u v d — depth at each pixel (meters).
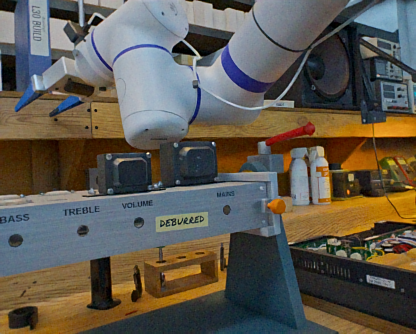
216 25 1.792
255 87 0.578
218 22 1.801
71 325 0.631
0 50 1.238
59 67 0.670
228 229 0.474
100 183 0.437
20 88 1.009
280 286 0.566
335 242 0.872
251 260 0.620
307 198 1.399
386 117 1.608
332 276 0.717
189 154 0.521
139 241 0.406
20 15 0.971
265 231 0.501
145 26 0.579
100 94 1.028
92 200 0.380
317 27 0.484
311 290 0.657
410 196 1.539
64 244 0.362
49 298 0.740
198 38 1.856
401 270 0.606
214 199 0.465
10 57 1.385
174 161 0.521
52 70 0.680
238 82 0.576
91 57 0.634
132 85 0.554
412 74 1.498
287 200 1.238
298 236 1.149
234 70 0.567
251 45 0.527
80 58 0.642
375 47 1.599
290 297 0.551
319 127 1.352
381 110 1.622
